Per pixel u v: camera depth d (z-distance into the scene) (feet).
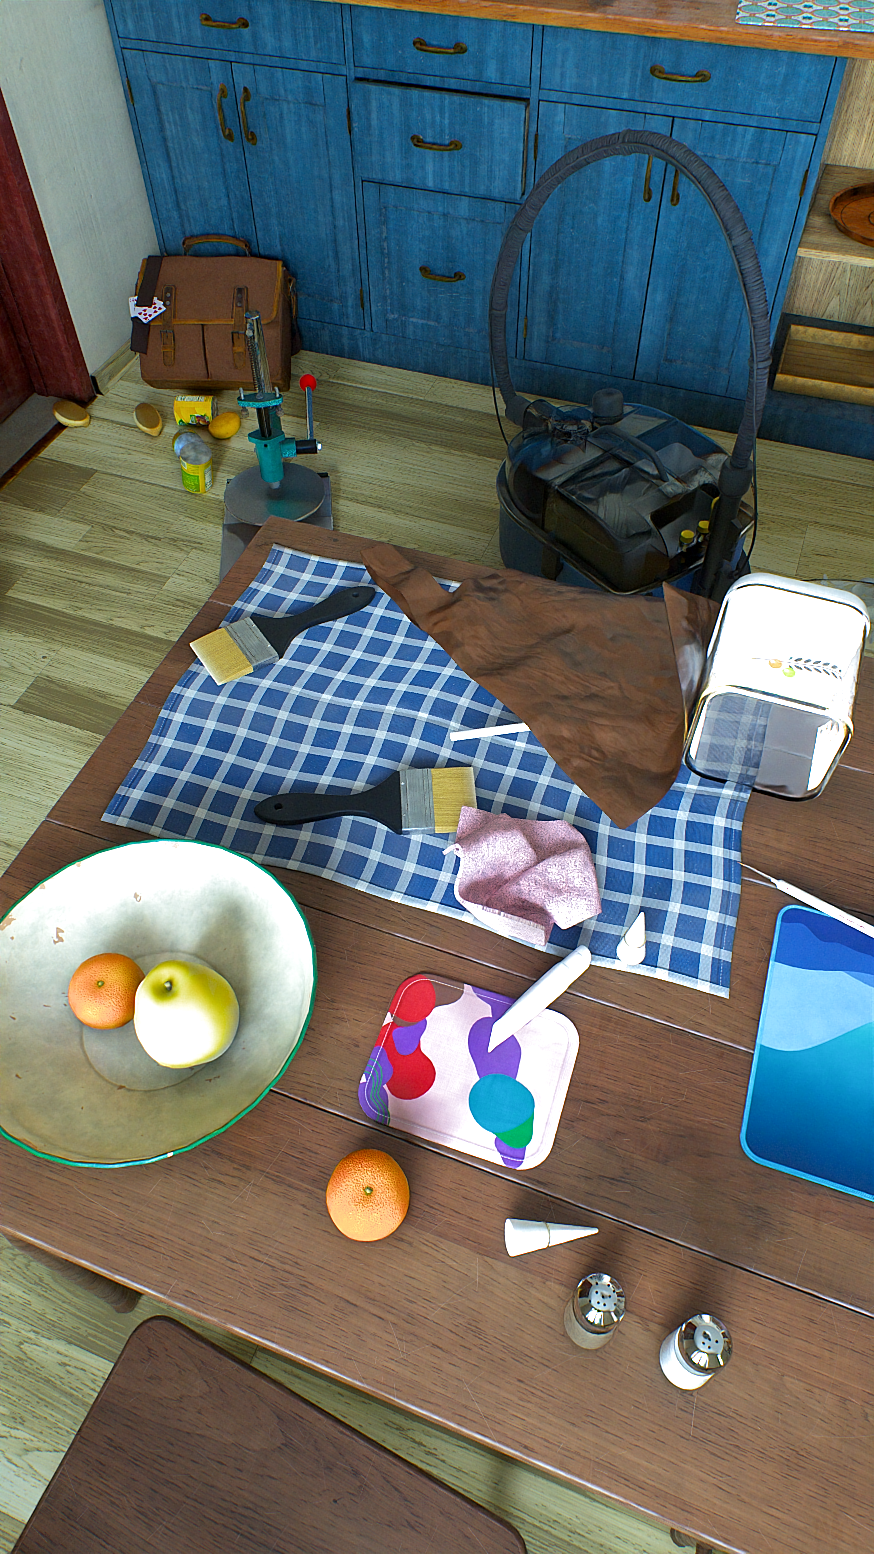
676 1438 2.252
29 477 8.510
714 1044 2.810
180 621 7.422
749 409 5.509
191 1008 2.591
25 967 2.874
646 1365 2.339
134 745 3.499
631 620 3.818
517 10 6.891
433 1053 2.798
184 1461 3.062
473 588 3.877
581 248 8.004
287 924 2.888
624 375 8.671
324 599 3.880
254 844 3.233
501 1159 2.621
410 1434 4.343
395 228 8.427
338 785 3.375
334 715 3.564
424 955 2.990
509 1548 2.923
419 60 7.394
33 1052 2.753
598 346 8.582
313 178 8.350
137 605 7.533
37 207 7.955
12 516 8.196
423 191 8.102
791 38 6.474
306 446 7.702
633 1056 2.792
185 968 2.628
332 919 3.069
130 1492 3.017
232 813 3.311
